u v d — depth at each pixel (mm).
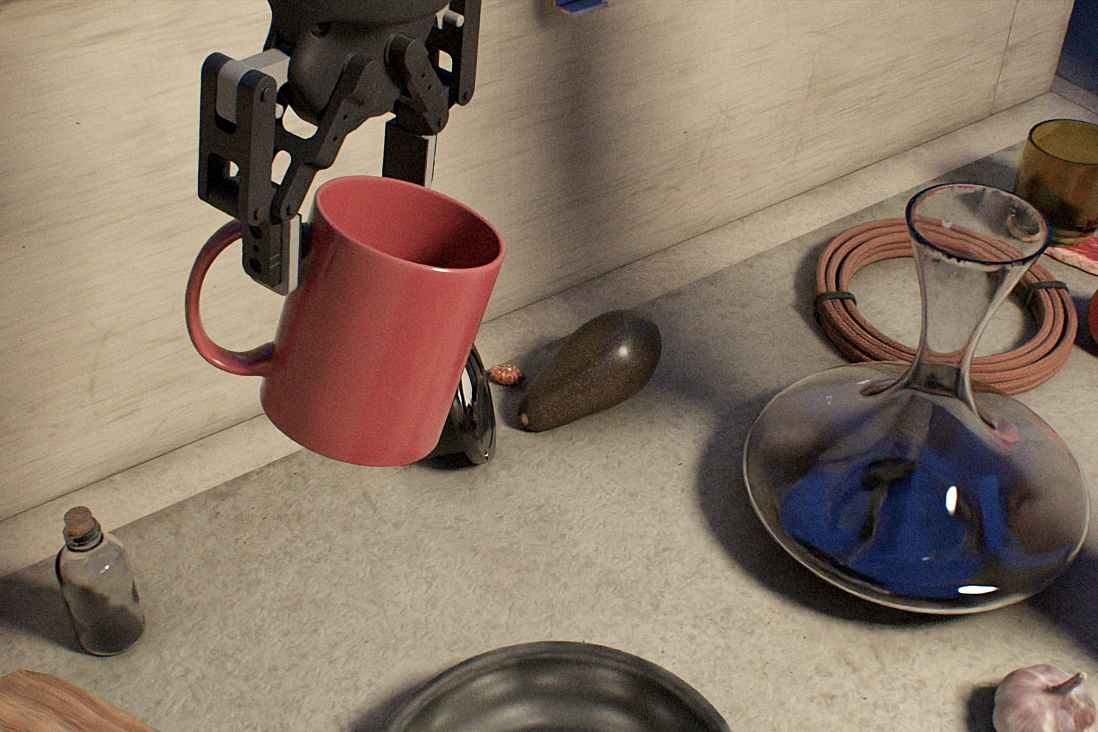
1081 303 1096
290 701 785
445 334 555
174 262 860
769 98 1116
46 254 803
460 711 763
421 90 553
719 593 855
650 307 1077
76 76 755
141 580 850
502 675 772
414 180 601
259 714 777
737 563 875
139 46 767
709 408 988
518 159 987
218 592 845
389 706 784
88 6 737
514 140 975
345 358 551
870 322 1070
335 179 574
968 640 832
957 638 833
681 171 1100
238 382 944
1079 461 956
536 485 923
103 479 918
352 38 507
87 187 795
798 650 823
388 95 545
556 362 953
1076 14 1499
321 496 910
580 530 893
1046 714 748
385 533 886
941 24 1200
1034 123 1317
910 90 1226
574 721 776
